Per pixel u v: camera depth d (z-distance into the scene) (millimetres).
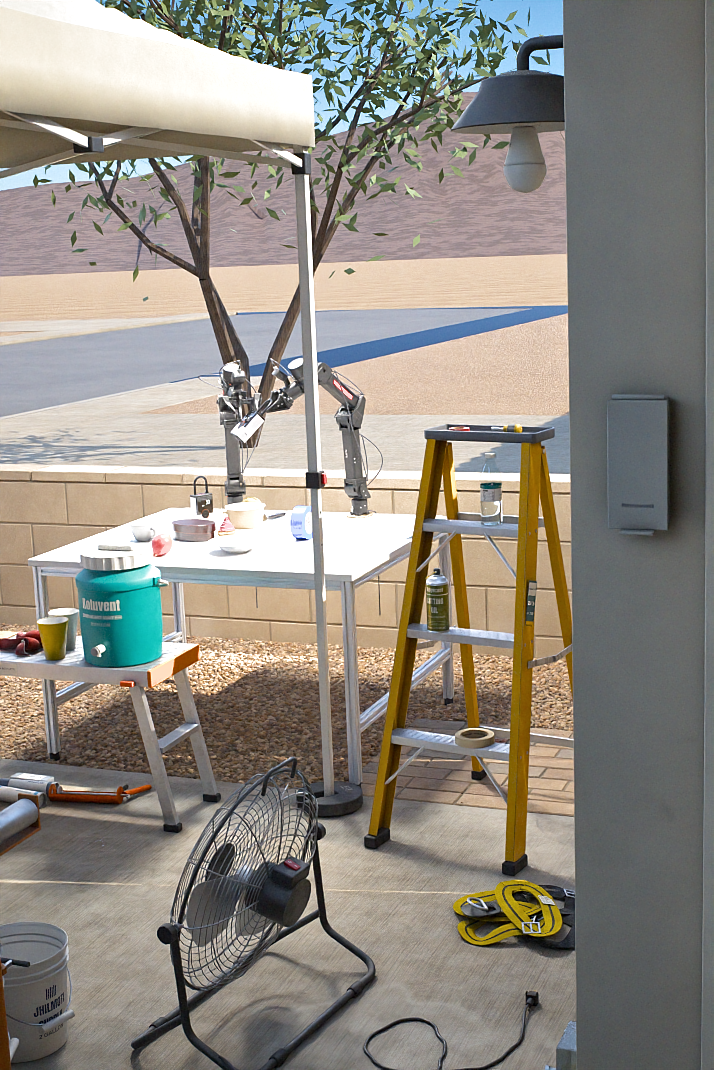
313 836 3648
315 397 4491
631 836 1848
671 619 1779
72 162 4686
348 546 5162
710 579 1743
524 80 2003
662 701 1802
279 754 5247
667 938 1856
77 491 6999
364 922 3912
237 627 6828
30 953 3449
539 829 4485
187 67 3642
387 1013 3440
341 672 6220
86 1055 3303
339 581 4749
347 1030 3371
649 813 1834
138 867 4319
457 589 4659
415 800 4769
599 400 1761
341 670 6247
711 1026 1845
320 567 4585
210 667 6381
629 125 1690
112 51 3316
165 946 3817
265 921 3406
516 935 3803
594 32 1684
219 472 6785
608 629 1809
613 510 1748
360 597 6580
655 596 1781
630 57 1675
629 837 1849
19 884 4229
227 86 3840
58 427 15639
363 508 5694
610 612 1805
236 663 6427
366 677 6155
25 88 3009
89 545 5361
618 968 1887
